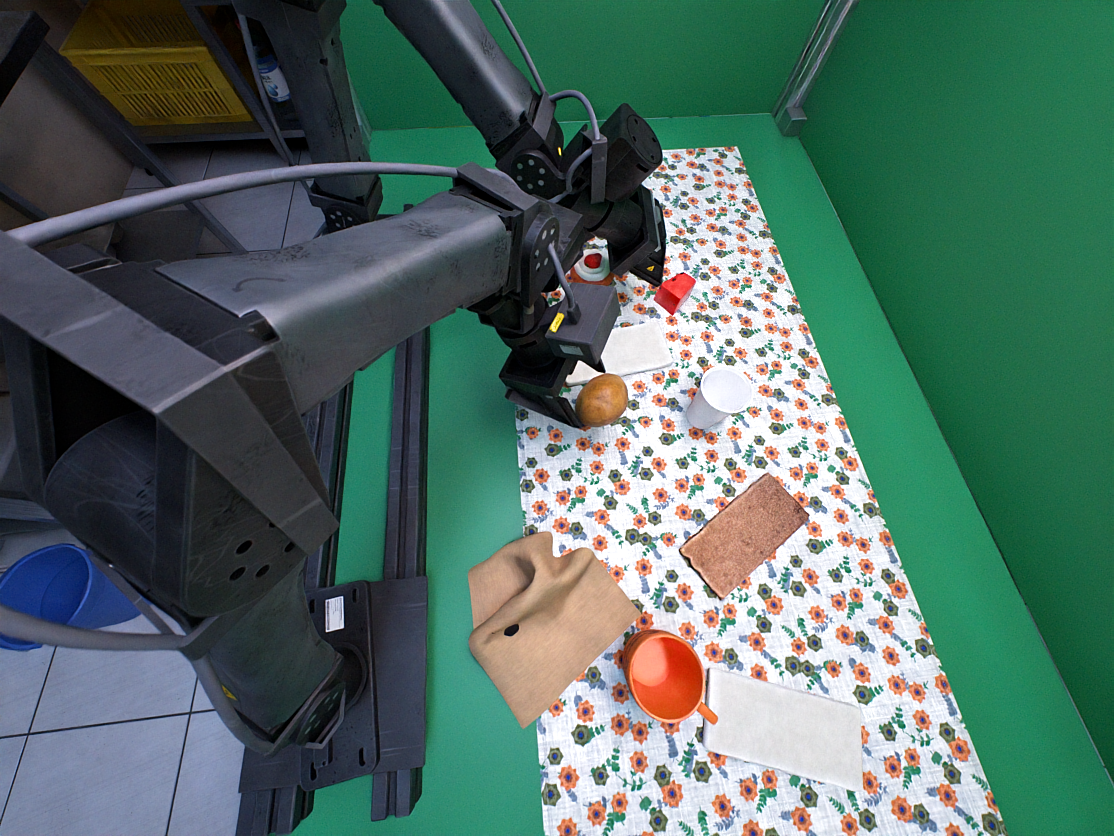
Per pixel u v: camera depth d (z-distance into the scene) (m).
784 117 0.841
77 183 1.572
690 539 0.532
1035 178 0.472
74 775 1.015
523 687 0.463
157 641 0.149
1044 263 0.471
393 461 0.527
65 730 1.050
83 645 0.127
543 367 0.425
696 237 0.739
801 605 0.511
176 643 0.156
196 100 1.604
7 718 1.054
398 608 0.457
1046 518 0.491
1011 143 0.492
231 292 0.138
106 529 0.140
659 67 0.775
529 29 0.700
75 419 0.154
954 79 0.548
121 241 1.369
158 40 1.666
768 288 0.699
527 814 0.429
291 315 0.143
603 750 0.450
